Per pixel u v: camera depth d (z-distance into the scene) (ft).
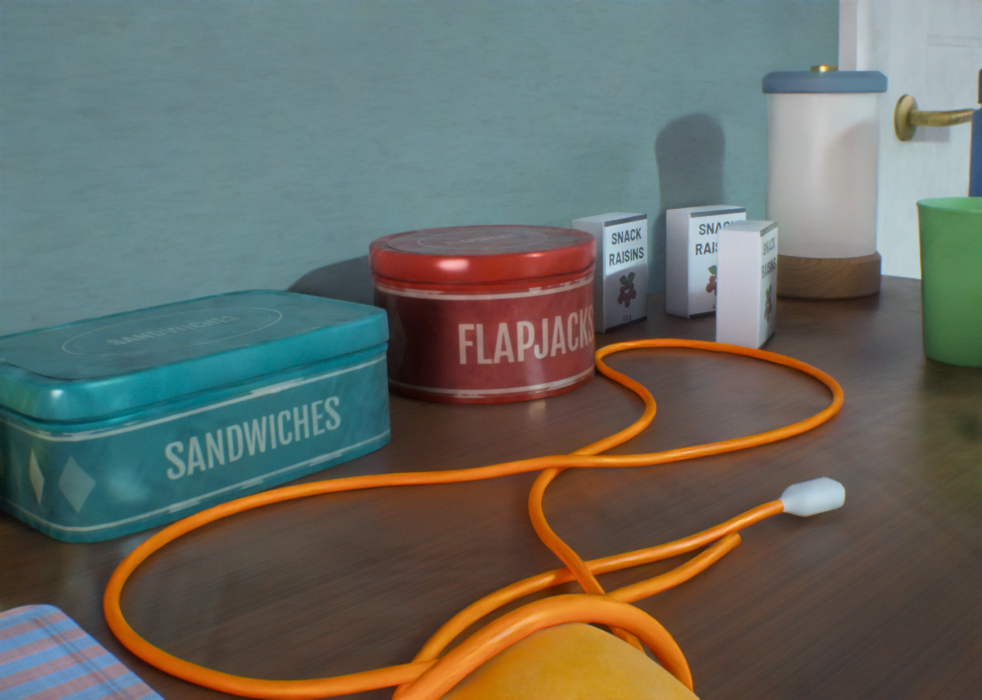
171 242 1.957
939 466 1.495
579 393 1.918
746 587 1.161
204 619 1.130
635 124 2.791
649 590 1.120
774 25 3.164
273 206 2.093
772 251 2.216
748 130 3.143
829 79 2.514
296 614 1.137
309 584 1.206
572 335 1.912
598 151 2.708
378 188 2.259
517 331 1.847
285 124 2.084
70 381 1.296
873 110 2.573
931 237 1.992
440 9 2.302
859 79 2.515
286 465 1.519
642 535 1.308
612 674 0.601
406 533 1.338
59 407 1.284
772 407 1.797
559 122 2.598
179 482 1.393
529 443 1.660
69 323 1.638
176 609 1.153
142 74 1.871
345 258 2.227
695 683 0.978
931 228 1.987
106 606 1.130
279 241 2.113
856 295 2.634
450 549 1.288
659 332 2.361
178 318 1.654
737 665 1.005
